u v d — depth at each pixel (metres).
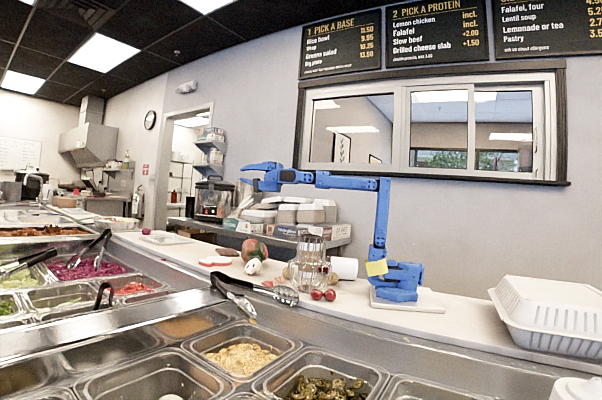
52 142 5.165
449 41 1.834
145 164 3.993
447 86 1.901
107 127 4.461
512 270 1.620
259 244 0.826
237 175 2.931
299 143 2.529
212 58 3.261
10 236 0.873
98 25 2.476
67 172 5.498
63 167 5.414
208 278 0.702
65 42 2.782
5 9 2.059
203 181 2.451
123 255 0.933
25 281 0.651
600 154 1.350
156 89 3.956
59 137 5.278
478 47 1.725
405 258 2.022
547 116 1.536
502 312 0.408
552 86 1.506
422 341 0.429
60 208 1.777
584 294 0.390
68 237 0.939
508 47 1.617
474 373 0.362
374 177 2.171
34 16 2.223
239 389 0.359
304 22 2.522
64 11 2.175
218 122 3.126
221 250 0.950
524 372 0.325
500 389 0.340
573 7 1.382
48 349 0.287
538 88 1.597
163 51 3.169
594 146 1.369
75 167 5.641
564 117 1.452
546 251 1.511
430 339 0.433
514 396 0.329
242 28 2.677
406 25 2.006
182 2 2.214
